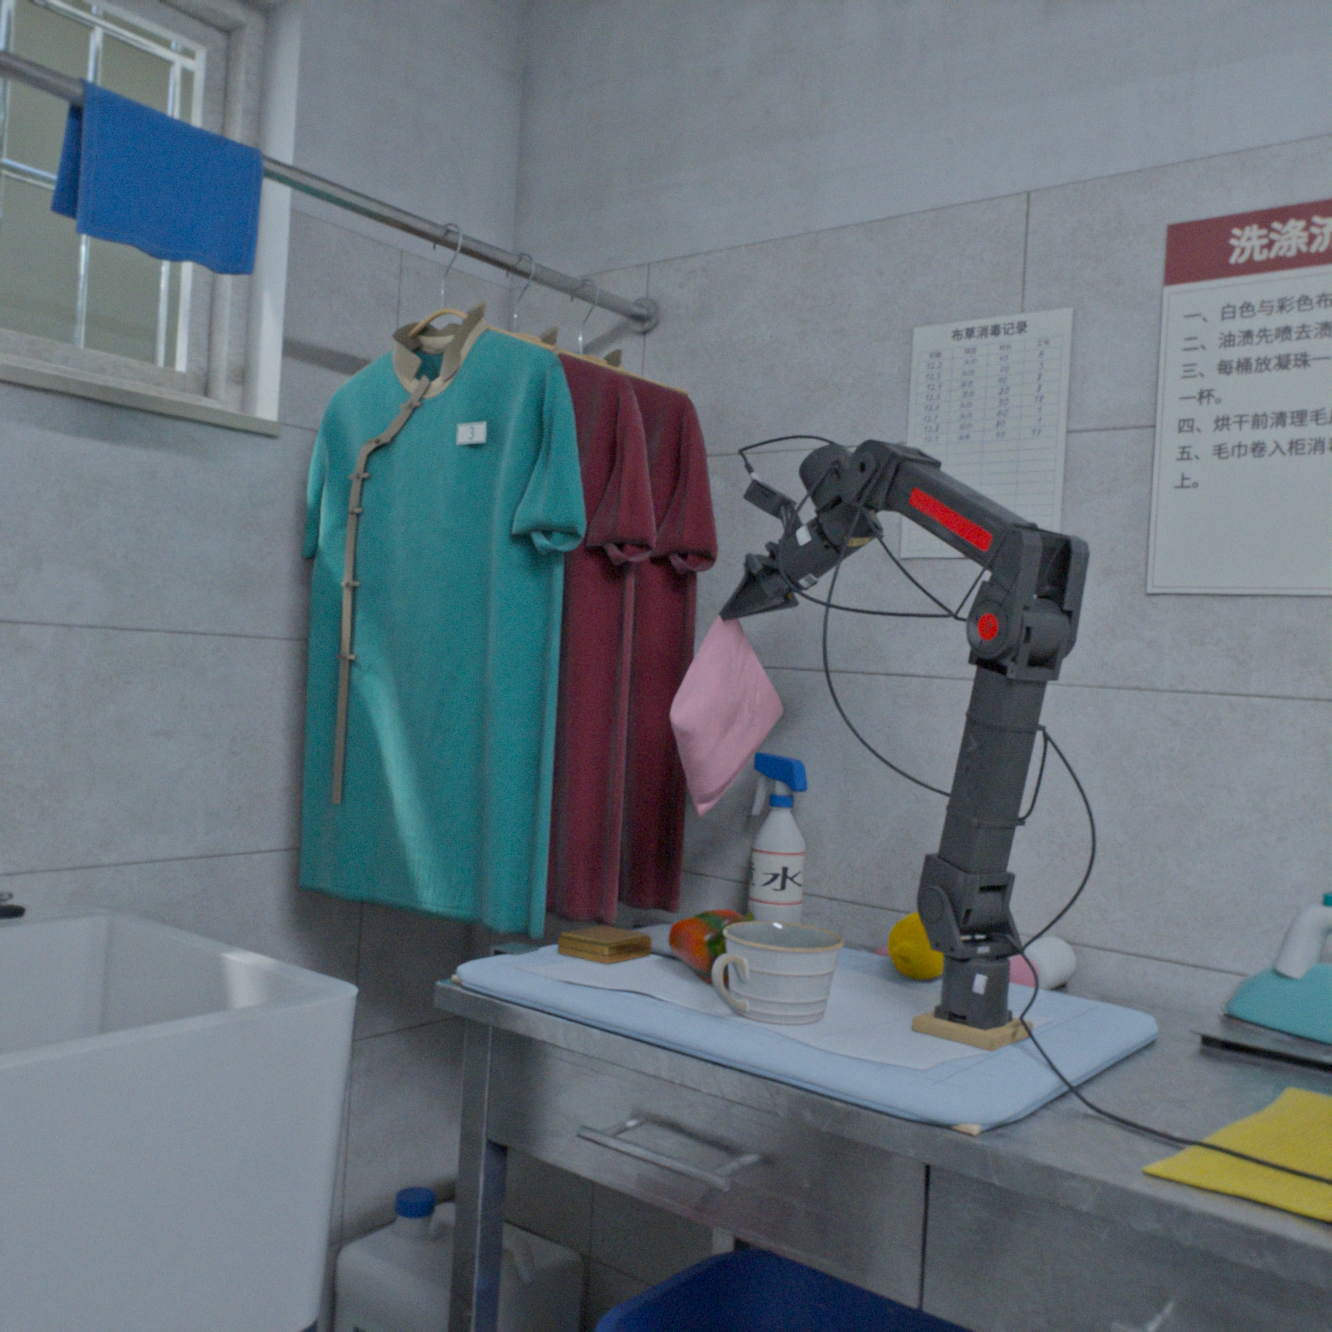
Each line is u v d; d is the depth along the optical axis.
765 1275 1.578
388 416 1.671
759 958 1.184
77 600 1.589
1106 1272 0.935
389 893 1.642
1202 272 1.442
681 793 1.704
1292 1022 1.259
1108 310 1.510
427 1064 2.067
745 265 1.839
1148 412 1.476
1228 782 1.404
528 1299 1.772
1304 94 1.389
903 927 1.392
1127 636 1.479
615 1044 1.198
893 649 1.665
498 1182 1.353
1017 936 1.205
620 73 2.008
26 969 1.456
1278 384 1.387
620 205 1.996
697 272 1.893
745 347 1.833
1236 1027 1.303
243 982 1.350
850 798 1.695
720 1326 1.546
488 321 2.103
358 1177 1.968
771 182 1.820
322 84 1.838
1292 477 1.374
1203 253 1.442
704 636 1.856
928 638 1.635
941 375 1.636
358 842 1.676
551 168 2.092
